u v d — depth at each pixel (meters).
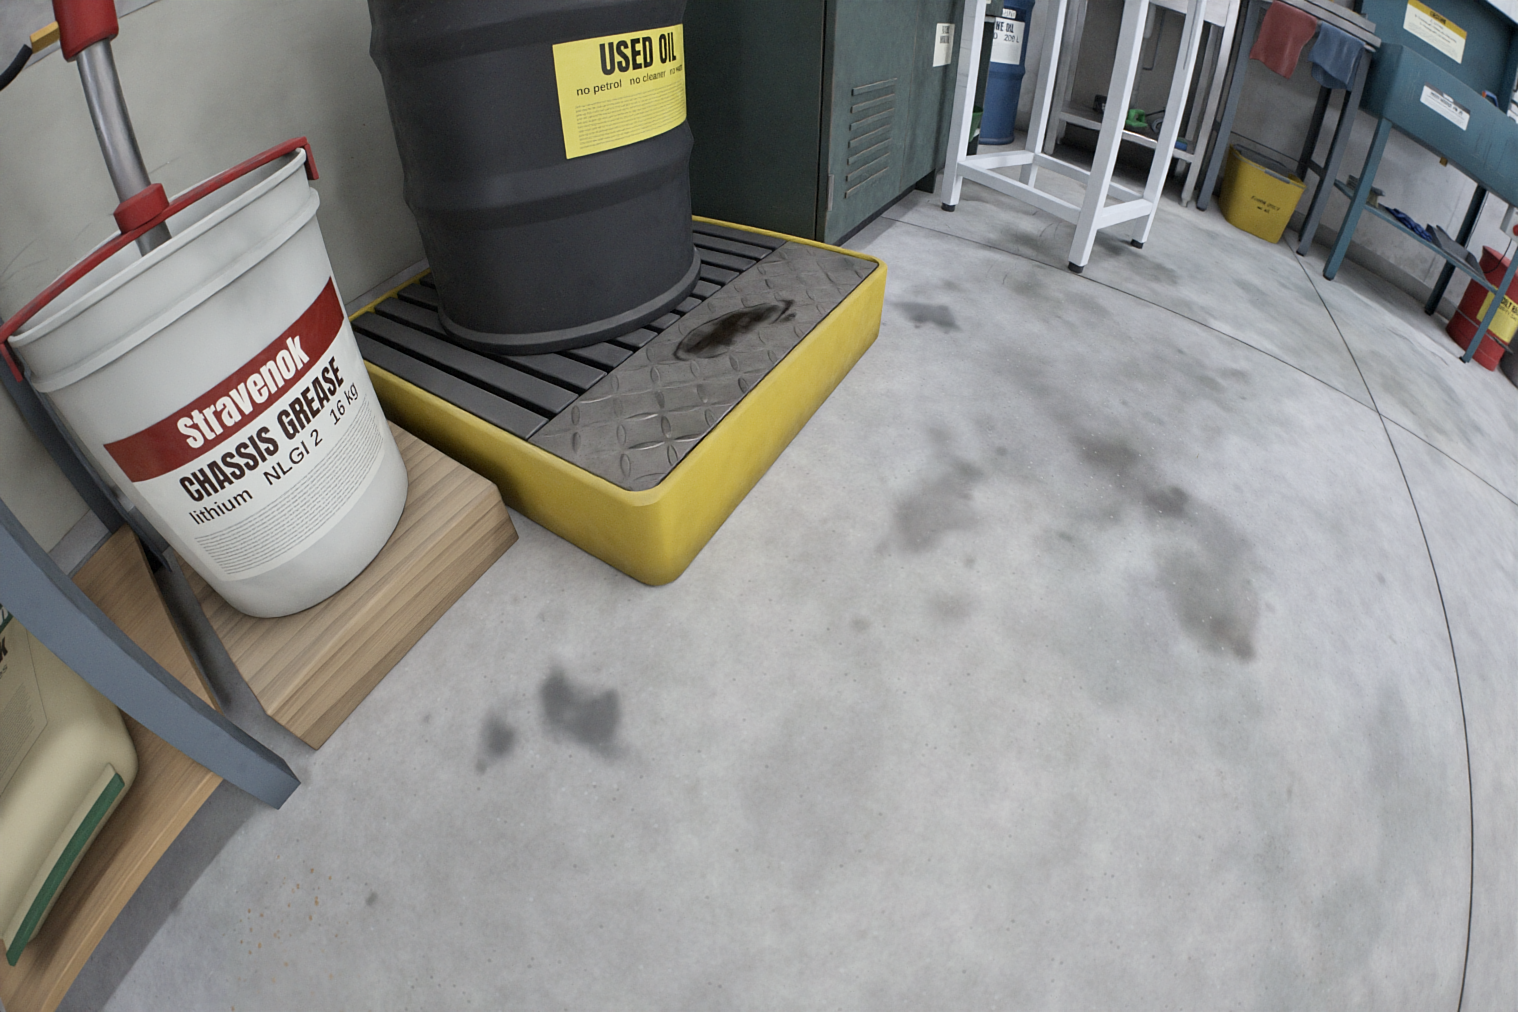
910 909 0.403
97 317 0.222
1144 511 0.692
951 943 0.380
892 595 0.614
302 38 0.526
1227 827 0.413
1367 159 1.099
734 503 0.681
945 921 0.394
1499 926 0.212
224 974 0.294
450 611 0.593
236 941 0.321
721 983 0.365
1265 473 0.745
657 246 0.692
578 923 0.392
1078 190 1.640
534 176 0.545
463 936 0.373
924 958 0.374
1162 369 0.924
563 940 0.381
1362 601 0.572
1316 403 0.889
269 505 0.397
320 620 0.475
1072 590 0.613
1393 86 0.878
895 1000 0.352
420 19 0.408
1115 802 0.449
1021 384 0.872
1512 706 0.402
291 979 0.312
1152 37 1.652
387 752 0.479
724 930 0.395
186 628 0.547
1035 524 0.679
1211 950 0.337
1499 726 0.391
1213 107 1.404
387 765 0.470
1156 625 0.576
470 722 0.509
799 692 0.541
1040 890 0.403
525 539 0.663
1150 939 0.357
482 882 0.408
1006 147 1.959
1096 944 0.363
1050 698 0.527
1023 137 2.133
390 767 0.469
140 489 0.319
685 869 0.429
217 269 0.285
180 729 0.314
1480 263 1.100
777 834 0.450
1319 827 0.389
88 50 0.168
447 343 0.726
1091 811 0.446
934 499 0.707
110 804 0.264
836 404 0.828
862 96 0.854
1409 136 1.049
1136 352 0.958
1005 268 1.161
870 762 0.493
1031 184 1.509
